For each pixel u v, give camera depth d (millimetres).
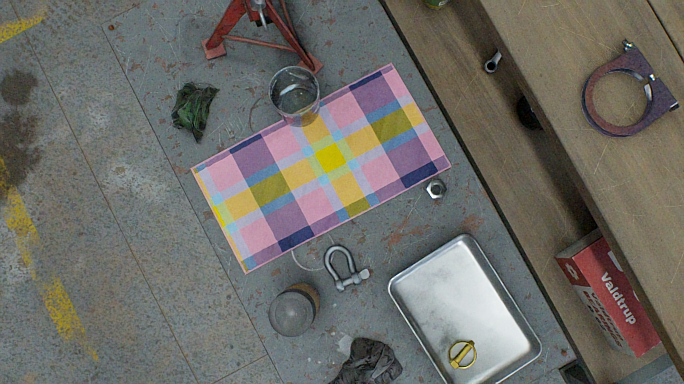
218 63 1085
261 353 1552
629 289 1219
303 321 849
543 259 1333
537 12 805
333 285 1051
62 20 1628
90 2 1632
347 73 1083
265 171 1067
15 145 1598
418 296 1046
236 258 1055
